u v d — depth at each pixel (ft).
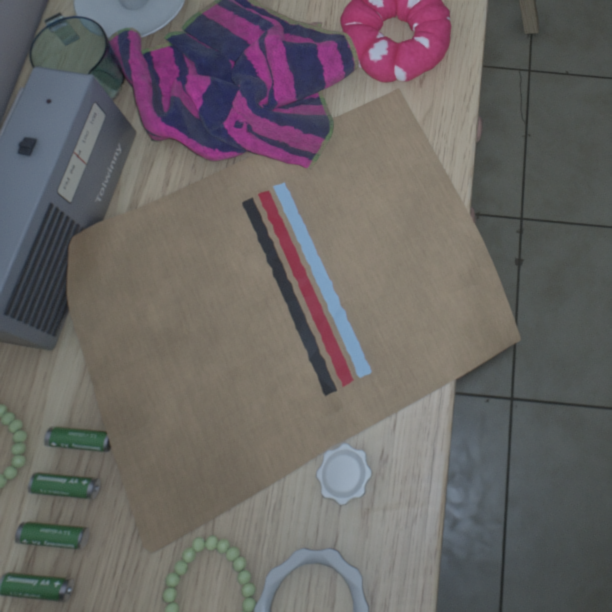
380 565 2.030
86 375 2.211
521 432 4.730
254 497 2.090
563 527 4.511
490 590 4.358
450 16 2.797
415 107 2.629
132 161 2.504
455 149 2.565
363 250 2.398
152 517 2.053
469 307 2.344
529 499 4.569
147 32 2.663
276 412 2.182
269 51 2.495
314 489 2.104
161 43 2.703
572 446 4.706
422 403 2.211
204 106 2.466
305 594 1.996
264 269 2.361
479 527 4.495
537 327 5.014
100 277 2.309
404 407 2.201
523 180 5.463
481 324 2.343
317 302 2.323
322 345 2.268
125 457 2.095
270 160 2.518
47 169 2.074
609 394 4.847
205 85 2.503
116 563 2.010
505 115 5.685
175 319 2.285
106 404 2.155
